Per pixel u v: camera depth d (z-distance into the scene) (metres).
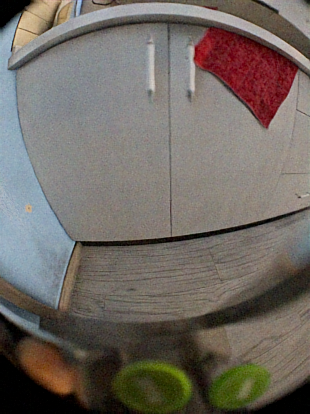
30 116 0.233
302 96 0.294
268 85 0.280
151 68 0.224
